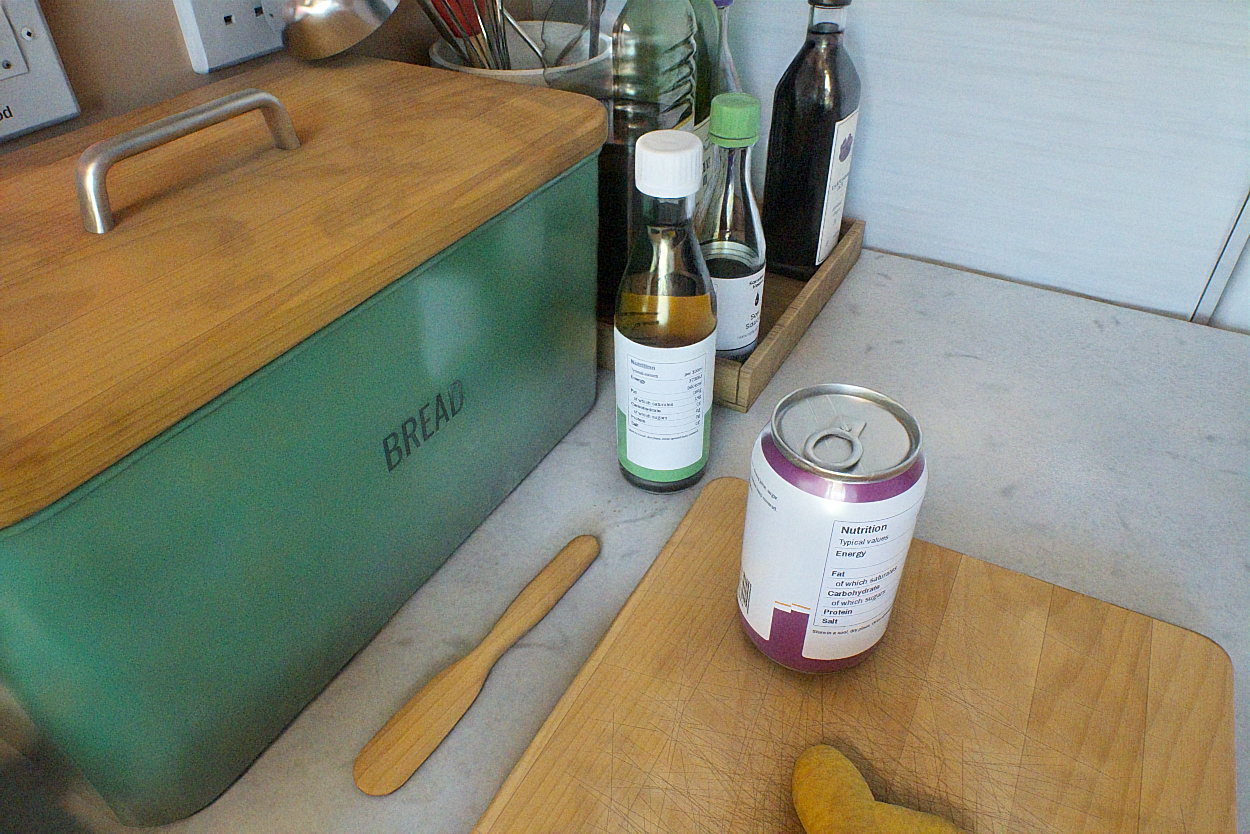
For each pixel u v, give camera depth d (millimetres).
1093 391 565
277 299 299
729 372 537
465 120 438
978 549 456
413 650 408
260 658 345
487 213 378
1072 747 345
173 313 292
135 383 260
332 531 359
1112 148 614
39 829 342
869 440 319
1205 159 591
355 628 396
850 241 666
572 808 327
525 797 330
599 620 421
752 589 356
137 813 331
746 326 549
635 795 331
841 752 344
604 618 422
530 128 428
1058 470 505
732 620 396
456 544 453
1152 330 622
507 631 407
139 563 278
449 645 410
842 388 343
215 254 325
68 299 300
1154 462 509
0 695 299
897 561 330
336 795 352
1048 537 463
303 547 346
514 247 413
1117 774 336
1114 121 605
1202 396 560
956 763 340
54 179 382
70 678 277
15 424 245
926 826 297
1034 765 339
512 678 396
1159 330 622
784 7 672
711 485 467
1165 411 548
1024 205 664
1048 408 551
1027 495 488
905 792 331
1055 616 396
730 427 538
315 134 424
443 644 411
